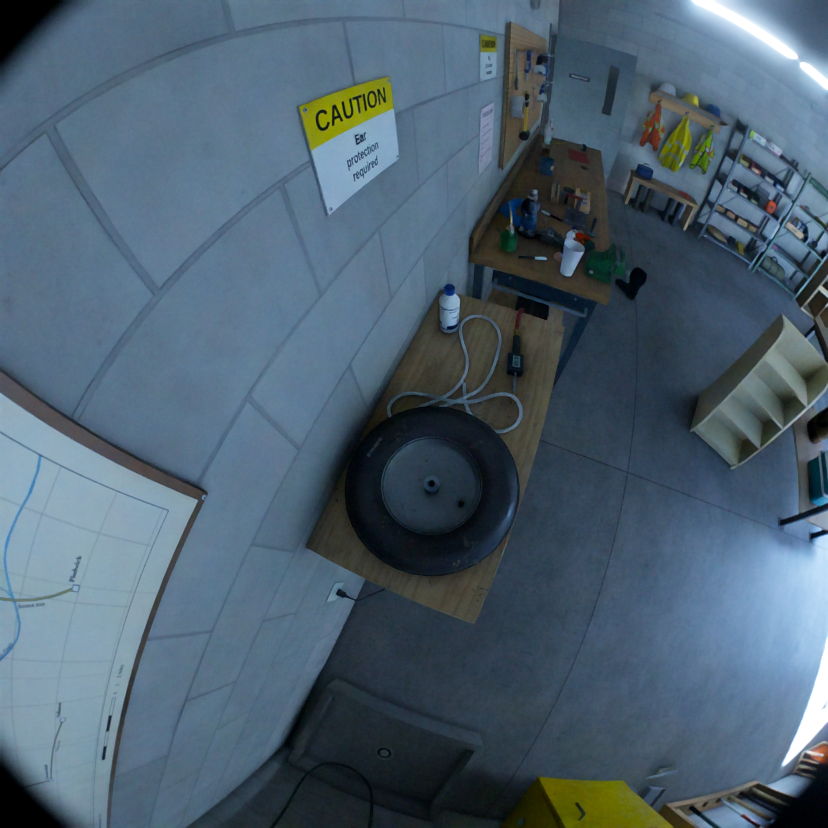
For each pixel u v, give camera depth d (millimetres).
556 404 1935
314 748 1065
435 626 1429
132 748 201
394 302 779
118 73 77
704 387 1898
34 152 59
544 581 1482
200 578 396
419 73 423
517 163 1615
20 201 70
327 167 366
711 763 598
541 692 1196
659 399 1890
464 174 895
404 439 758
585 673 1209
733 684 891
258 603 587
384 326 775
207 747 425
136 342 229
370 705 1133
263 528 546
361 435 876
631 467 1706
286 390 499
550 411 1917
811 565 1061
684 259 2621
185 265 251
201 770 388
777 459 1540
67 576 166
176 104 144
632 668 1165
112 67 68
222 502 420
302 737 1017
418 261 824
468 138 800
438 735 1022
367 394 822
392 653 1373
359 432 856
